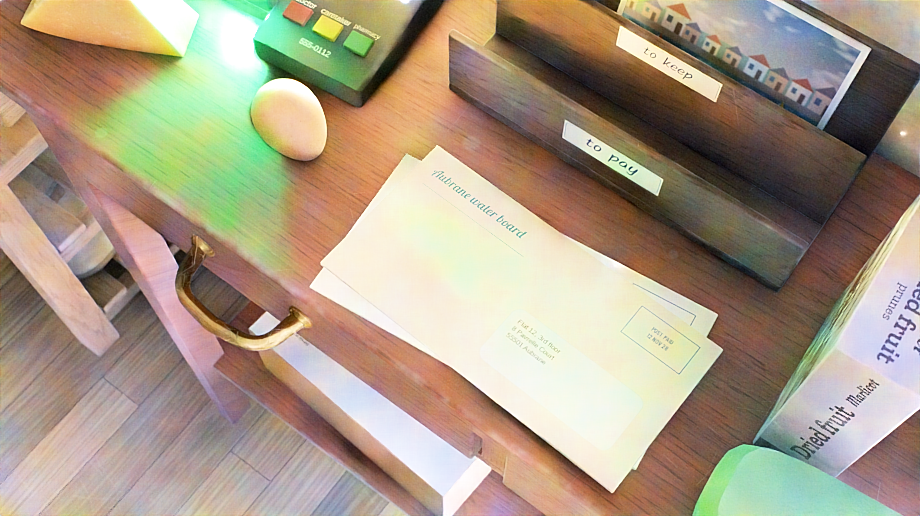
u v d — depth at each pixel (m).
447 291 0.645
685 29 0.663
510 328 0.635
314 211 0.675
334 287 0.649
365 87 0.696
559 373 0.622
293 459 1.420
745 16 0.634
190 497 1.397
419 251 0.657
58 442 1.428
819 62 0.623
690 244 0.667
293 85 0.668
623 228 0.672
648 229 0.672
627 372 0.623
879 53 0.600
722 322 0.644
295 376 1.167
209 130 0.701
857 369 0.479
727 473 0.563
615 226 0.672
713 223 0.637
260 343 0.716
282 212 0.675
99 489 1.401
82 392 1.459
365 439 1.149
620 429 0.608
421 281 0.648
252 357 1.273
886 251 0.514
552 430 0.607
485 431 0.616
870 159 0.696
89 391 1.460
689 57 0.626
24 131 1.101
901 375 0.471
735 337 0.640
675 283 0.655
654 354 0.628
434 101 0.713
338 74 0.697
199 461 1.418
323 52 0.703
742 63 0.653
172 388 1.463
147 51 0.727
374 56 0.699
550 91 0.645
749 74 0.654
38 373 1.471
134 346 1.489
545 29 0.689
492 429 0.614
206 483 1.405
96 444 1.427
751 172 0.667
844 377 0.492
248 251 0.663
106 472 1.411
